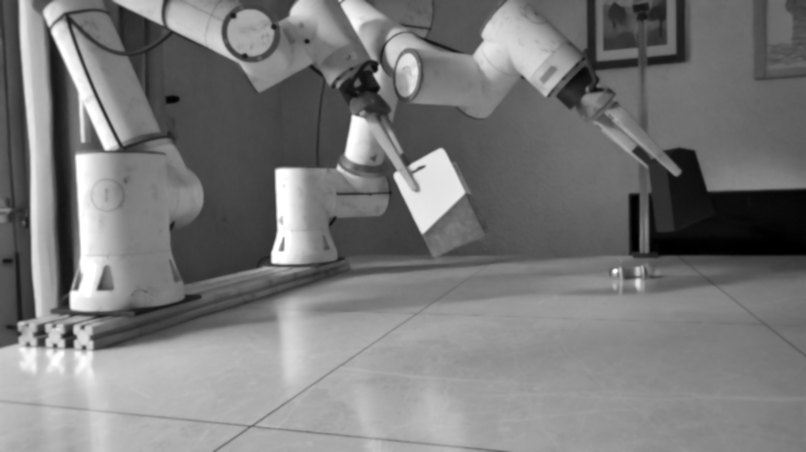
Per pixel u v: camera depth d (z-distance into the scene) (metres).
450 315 0.884
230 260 2.241
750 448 0.404
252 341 0.756
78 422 0.490
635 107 2.155
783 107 2.008
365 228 2.515
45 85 1.338
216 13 0.822
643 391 0.524
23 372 0.644
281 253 1.334
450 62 0.891
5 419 0.502
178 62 1.983
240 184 2.309
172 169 0.949
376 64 0.947
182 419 0.489
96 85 0.946
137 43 1.513
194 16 0.822
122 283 0.804
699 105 2.089
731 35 2.046
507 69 0.898
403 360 0.647
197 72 2.075
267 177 2.493
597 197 2.213
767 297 0.953
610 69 2.175
